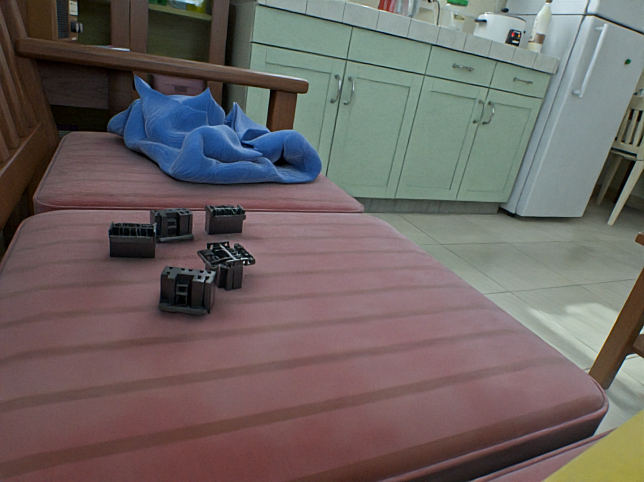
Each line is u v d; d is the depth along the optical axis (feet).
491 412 1.040
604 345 3.461
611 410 3.318
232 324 1.151
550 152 7.384
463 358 1.191
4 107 2.171
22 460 0.704
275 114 3.511
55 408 0.808
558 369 1.241
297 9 4.939
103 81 3.297
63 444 0.742
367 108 5.948
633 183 8.709
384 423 0.939
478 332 1.331
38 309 1.072
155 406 0.856
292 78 3.394
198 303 1.151
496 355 1.232
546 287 5.342
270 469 0.795
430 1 7.338
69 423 0.783
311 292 1.381
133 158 2.428
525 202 7.727
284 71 5.278
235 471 0.776
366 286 1.483
